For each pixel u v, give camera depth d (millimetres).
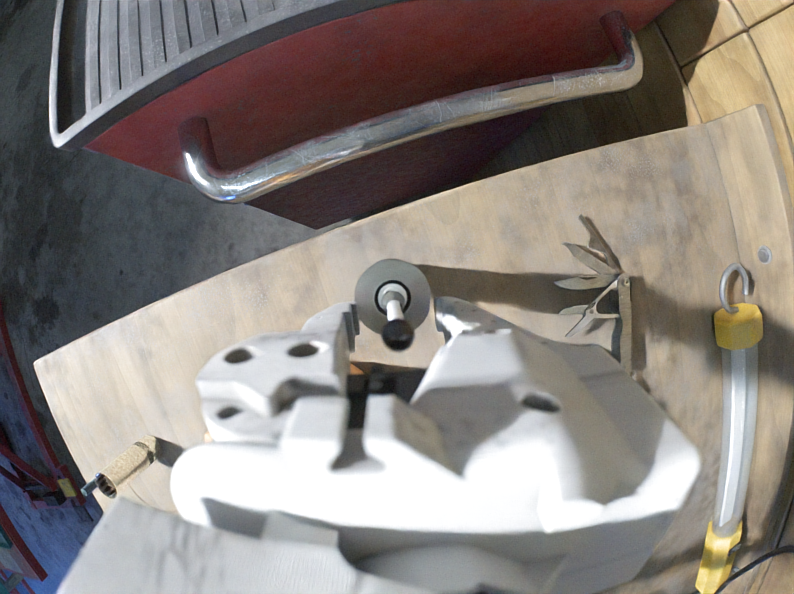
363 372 232
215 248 1077
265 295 225
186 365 226
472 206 226
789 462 199
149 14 142
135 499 233
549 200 228
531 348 52
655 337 240
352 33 177
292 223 1083
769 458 221
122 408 226
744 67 174
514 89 203
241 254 1083
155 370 225
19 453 1095
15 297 1041
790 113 150
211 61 146
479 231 228
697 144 229
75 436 226
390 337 61
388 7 161
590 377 52
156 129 187
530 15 199
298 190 491
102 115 137
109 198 1041
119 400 226
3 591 846
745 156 200
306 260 224
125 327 222
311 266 225
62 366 221
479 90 204
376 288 119
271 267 224
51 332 1065
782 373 205
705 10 179
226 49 143
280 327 227
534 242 230
